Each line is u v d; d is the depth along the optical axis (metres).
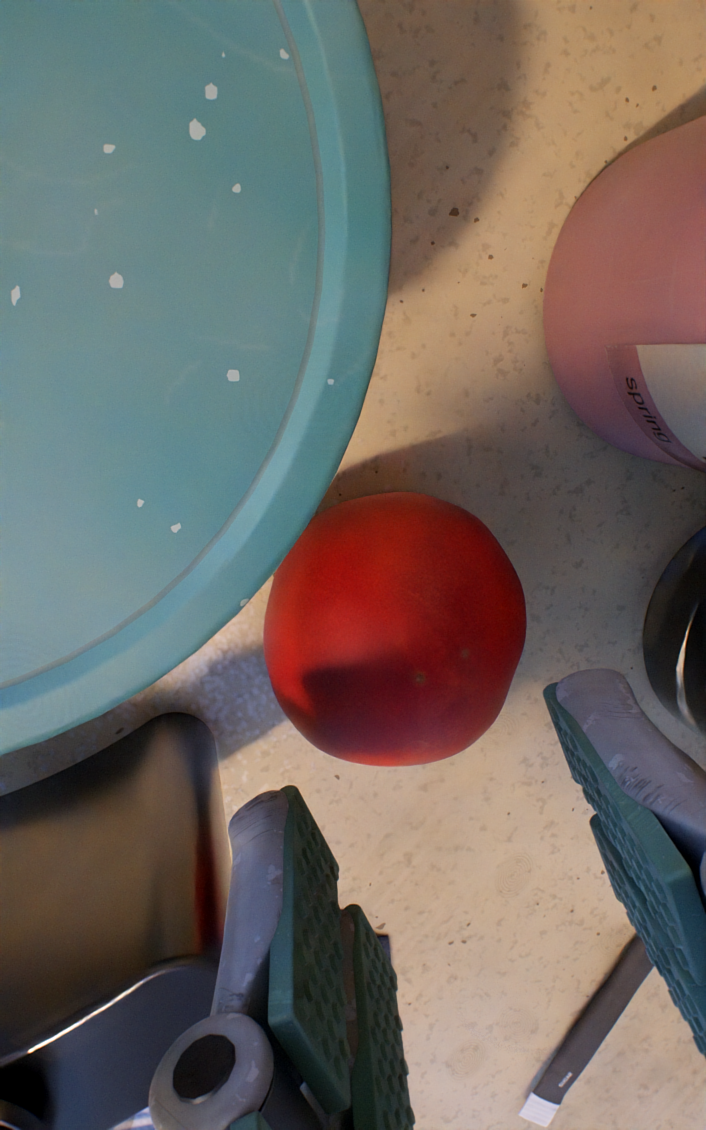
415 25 0.193
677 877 0.100
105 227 0.078
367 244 0.082
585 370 0.197
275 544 0.087
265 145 0.079
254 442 0.086
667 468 0.233
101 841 0.174
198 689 0.221
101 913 0.150
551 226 0.210
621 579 0.238
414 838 0.245
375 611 0.171
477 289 0.211
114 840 0.172
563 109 0.204
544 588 0.234
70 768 0.217
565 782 0.251
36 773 0.218
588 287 0.187
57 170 0.076
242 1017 0.106
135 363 0.082
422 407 0.215
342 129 0.079
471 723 0.180
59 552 0.084
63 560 0.085
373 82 0.078
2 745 0.086
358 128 0.079
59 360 0.080
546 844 0.255
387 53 0.193
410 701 0.172
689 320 0.153
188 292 0.081
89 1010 0.129
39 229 0.077
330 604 0.174
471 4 0.195
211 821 0.174
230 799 0.230
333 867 0.148
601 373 0.190
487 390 0.217
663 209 0.162
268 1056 0.101
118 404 0.082
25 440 0.081
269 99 0.078
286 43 0.078
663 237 0.160
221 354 0.083
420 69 0.196
